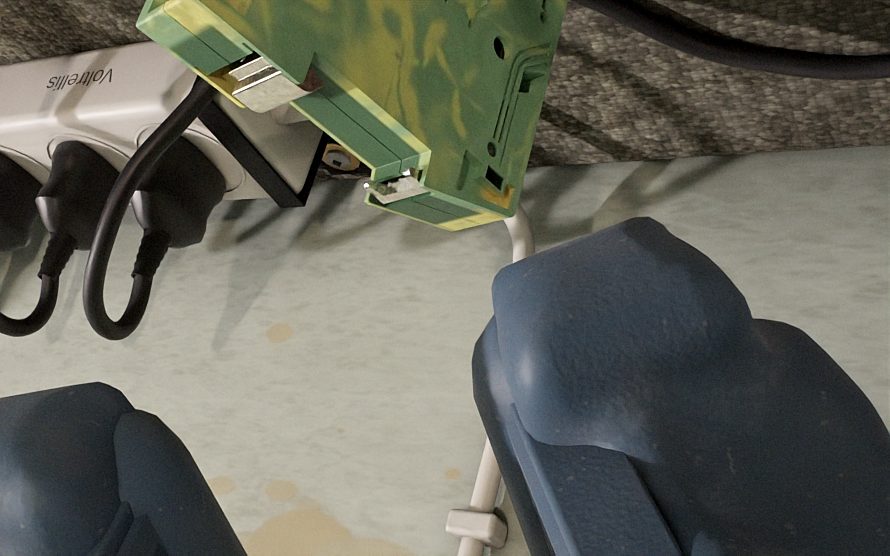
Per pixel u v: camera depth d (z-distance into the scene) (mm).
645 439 65
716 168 349
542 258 73
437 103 235
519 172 253
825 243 318
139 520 79
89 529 75
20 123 388
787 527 59
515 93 255
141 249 356
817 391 66
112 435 81
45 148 396
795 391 66
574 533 61
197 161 364
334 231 418
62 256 381
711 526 59
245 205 451
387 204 245
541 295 68
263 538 359
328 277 407
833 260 314
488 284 370
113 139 377
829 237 318
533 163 379
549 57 267
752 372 67
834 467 62
